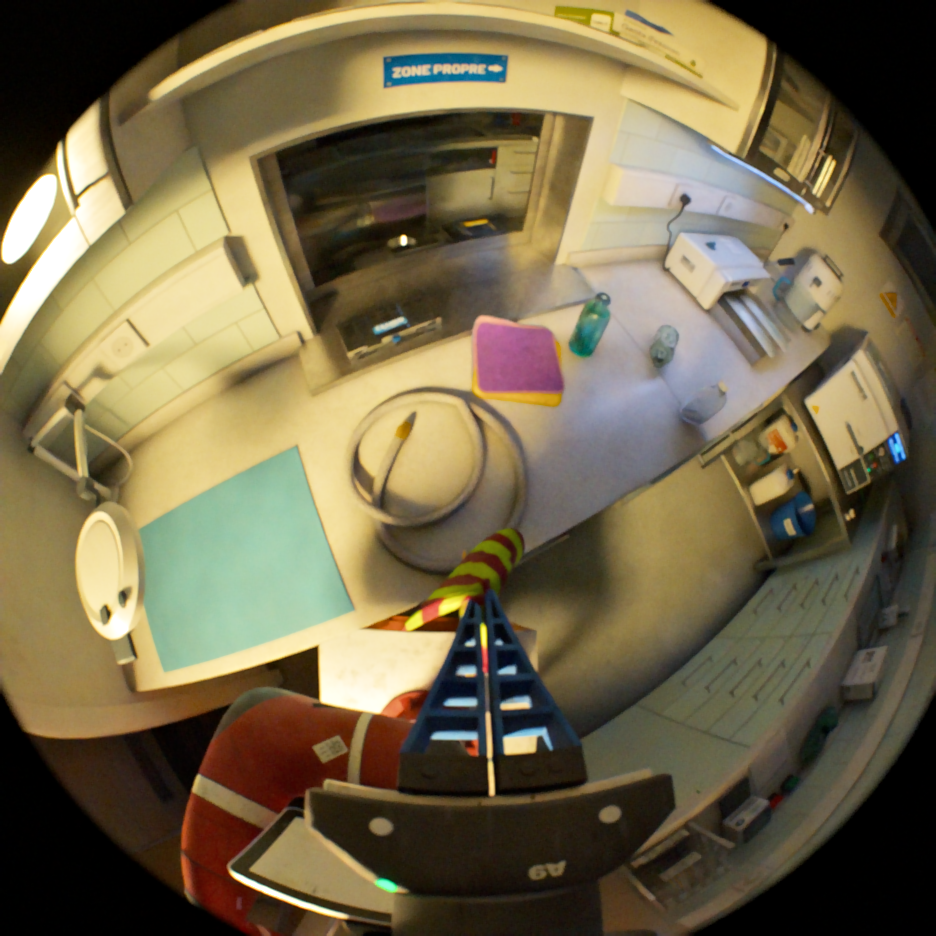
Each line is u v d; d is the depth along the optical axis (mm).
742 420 786
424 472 643
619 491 648
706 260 760
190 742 966
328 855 132
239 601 529
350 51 193
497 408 698
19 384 198
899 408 553
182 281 383
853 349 808
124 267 295
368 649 620
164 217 284
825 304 775
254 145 284
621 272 900
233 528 577
